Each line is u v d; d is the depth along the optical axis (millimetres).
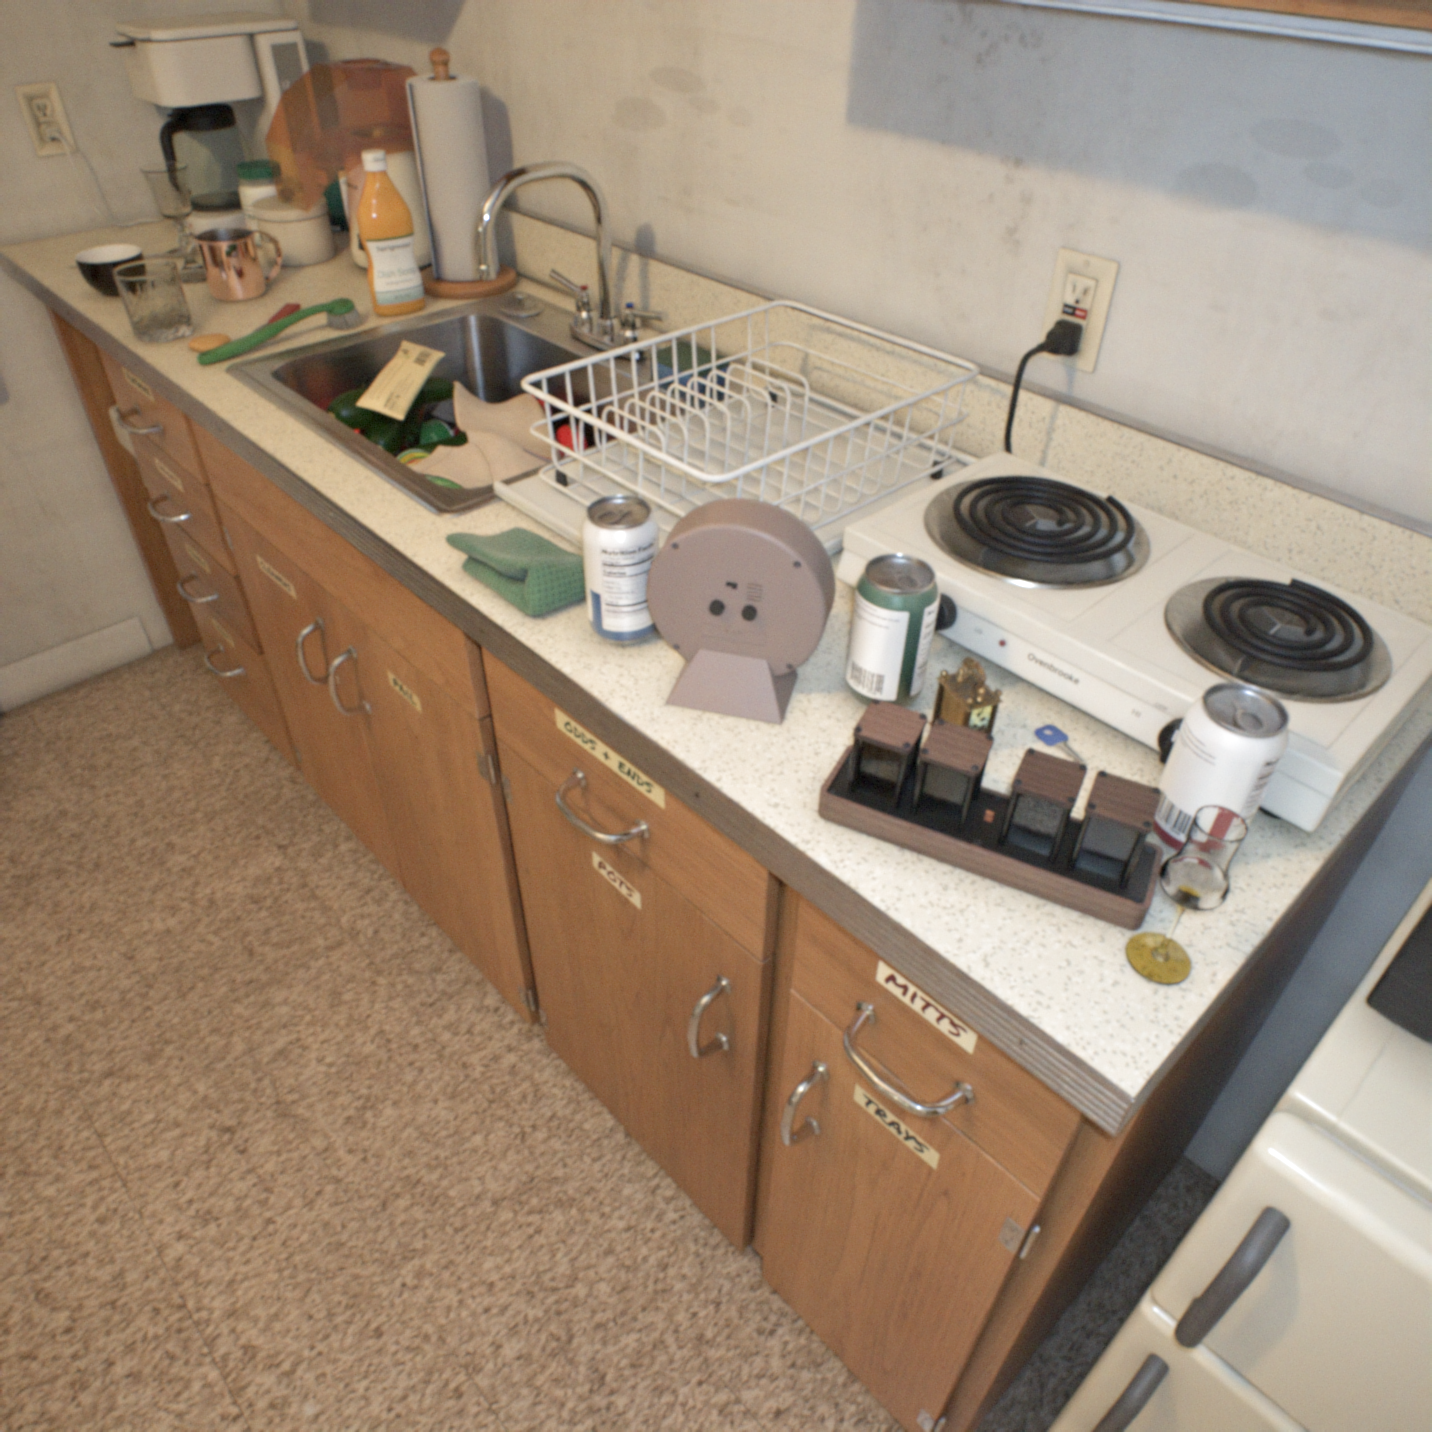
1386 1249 588
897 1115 855
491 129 1667
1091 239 1035
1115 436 1086
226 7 1921
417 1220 1425
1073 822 733
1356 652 823
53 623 2244
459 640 1101
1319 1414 689
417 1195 1452
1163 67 917
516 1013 1686
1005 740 836
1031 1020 634
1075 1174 742
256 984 1719
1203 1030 707
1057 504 962
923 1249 926
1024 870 699
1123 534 940
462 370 1625
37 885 1872
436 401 1463
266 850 1951
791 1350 1307
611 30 1384
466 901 1505
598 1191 1462
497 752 1212
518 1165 1489
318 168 1860
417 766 1398
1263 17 624
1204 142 920
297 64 1828
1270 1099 1348
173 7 1864
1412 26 547
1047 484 1003
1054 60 984
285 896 1866
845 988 828
